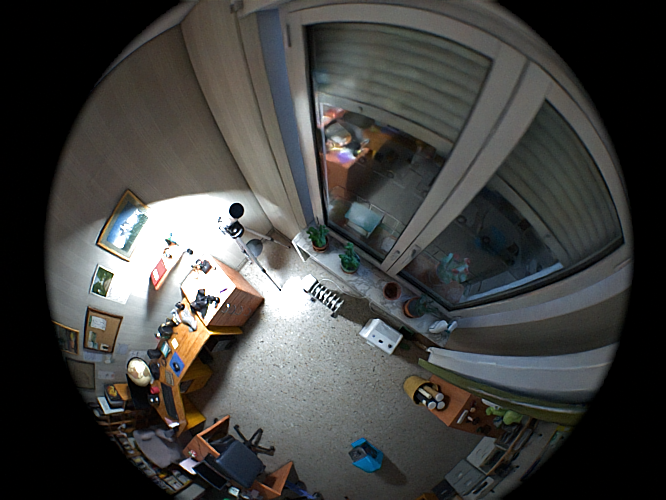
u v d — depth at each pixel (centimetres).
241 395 159.3
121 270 67.8
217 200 135.2
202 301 126.7
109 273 55.7
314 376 175.2
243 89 49.6
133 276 81.1
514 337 61.4
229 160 121.4
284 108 56.6
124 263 69.6
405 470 108.4
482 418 81.0
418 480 92.4
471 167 34.4
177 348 115.4
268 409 154.9
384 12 12.0
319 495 82.5
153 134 52.5
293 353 185.2
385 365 179.7
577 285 20.5
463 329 100.7
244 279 209.6
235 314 165.0
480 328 82.9
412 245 79.4
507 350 75.6
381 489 91.0
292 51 30.5
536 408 14.6
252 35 23.1
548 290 33.9
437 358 102.4
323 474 111.6
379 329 150.7
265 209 189.9
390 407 158.1
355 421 151.8
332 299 151.5
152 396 76.5
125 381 64.9
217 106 69.6
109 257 54.1
